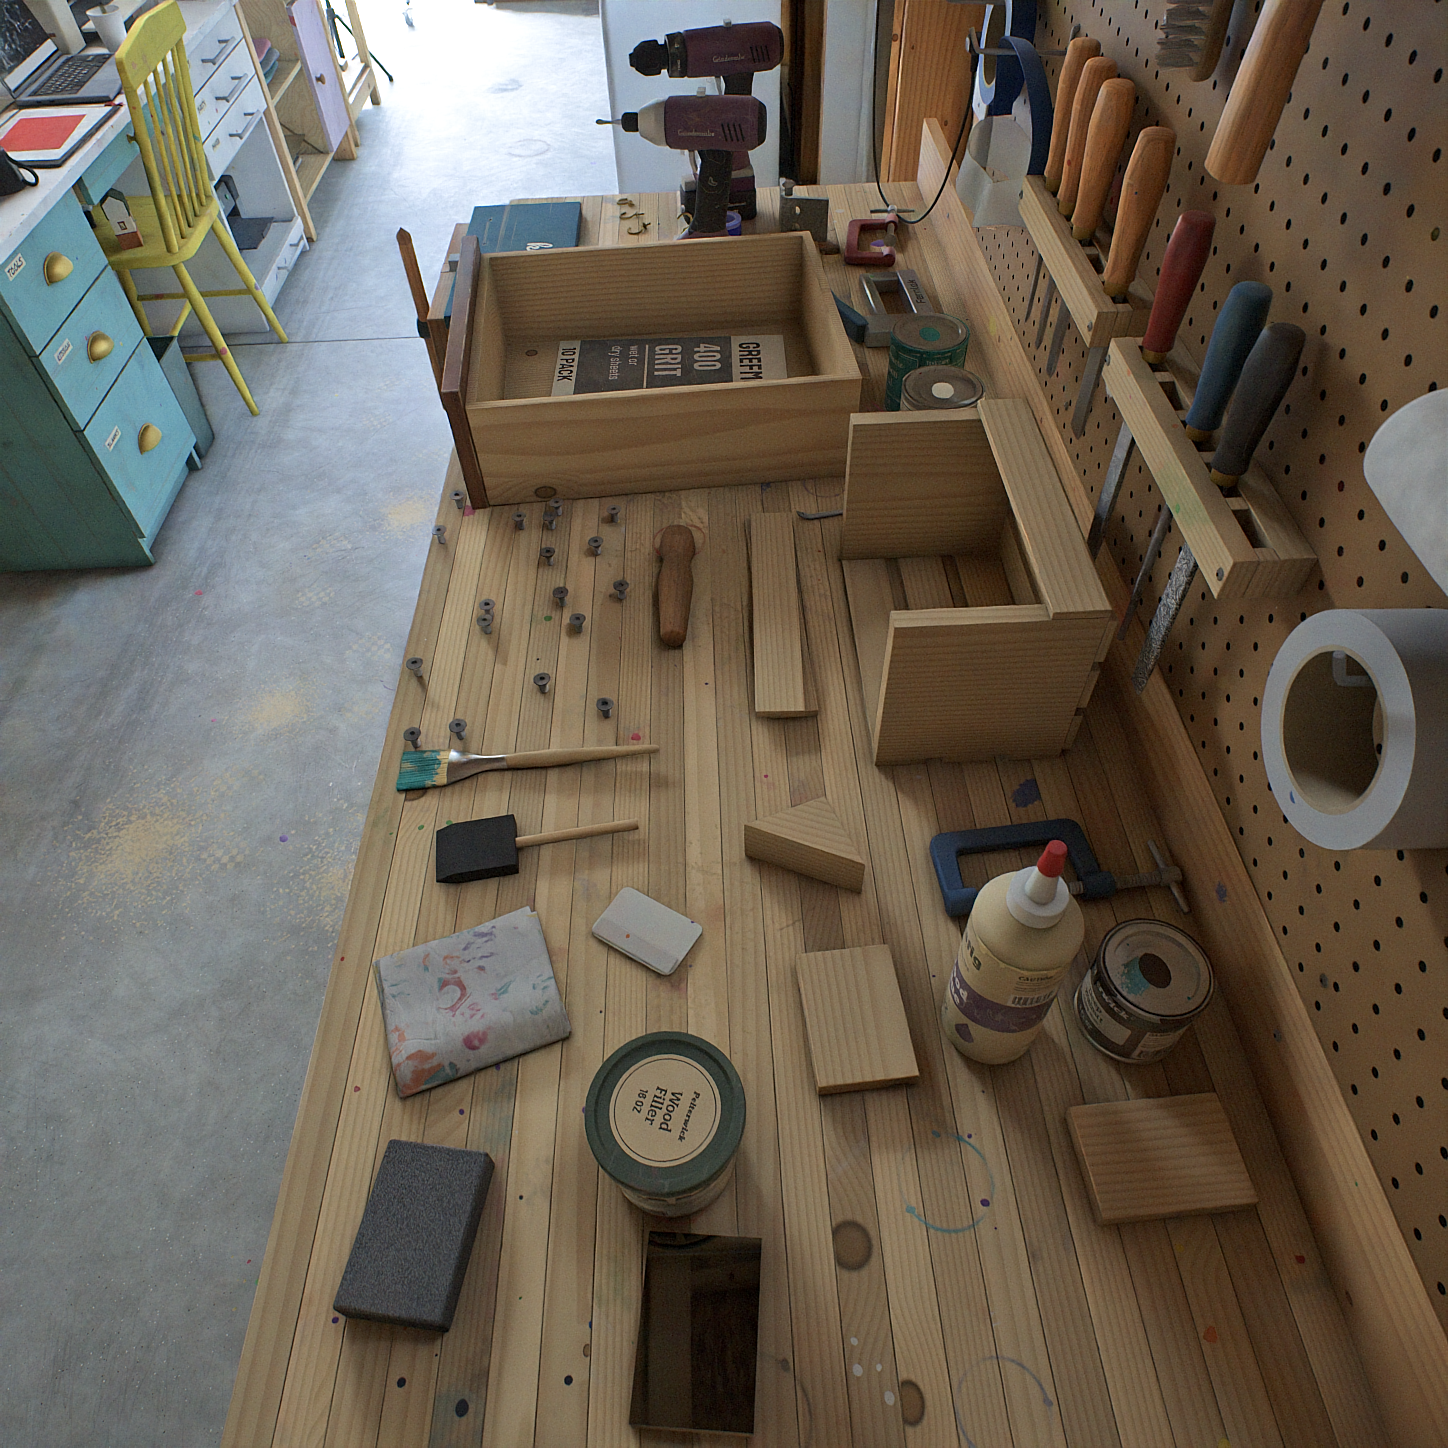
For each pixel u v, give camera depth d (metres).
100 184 2.296
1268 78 0.530
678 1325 0.595
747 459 1.110
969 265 1.341
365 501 2.602
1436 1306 0.517
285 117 3.641
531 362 1.299
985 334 1.279
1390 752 0.445
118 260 2.531
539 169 3.914
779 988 0.747
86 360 2.198
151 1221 1.501
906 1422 0.576
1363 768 0.520
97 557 2.434
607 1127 0.605
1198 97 0.704
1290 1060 0.649
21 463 2.227
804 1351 0.599
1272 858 0.653
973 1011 0.659
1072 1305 0.611
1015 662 0.782
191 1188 1.529
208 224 2.680
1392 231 0.513
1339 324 0.559
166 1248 1.477
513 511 1.116
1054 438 1.041
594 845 0.832
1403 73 0.500
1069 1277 0.621
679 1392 0.574
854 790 0.861
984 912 0.608
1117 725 0.900
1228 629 0.696
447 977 0.753
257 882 1.874
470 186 3.829
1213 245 0.693
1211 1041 0.713
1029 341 1.096
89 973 1.763
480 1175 0.644
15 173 2.057
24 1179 1.544
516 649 0.979
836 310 1.138
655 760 0.887
